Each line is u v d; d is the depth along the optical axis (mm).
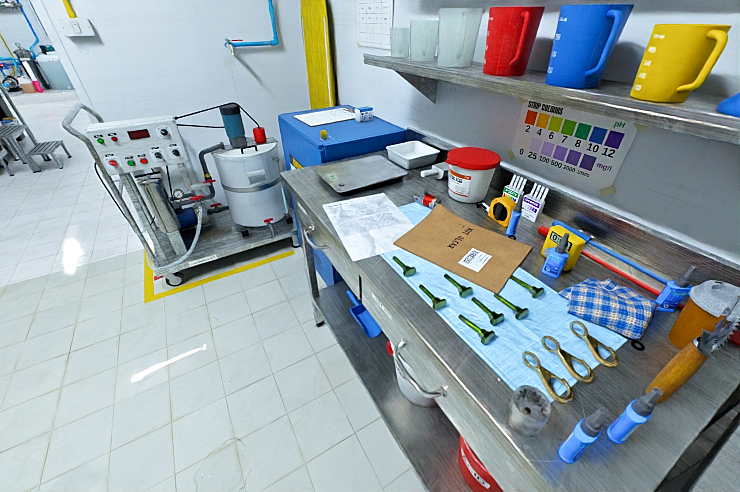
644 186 720
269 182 1958
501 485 522
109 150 1414
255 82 2078
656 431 448
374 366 1232
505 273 713
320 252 1726
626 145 722
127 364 1496
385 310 731
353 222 898
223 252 1940
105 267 2074
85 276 2003
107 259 2142
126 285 1935
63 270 2052
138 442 1222
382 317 762
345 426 1265
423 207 967
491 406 478
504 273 713
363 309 1442
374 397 1132
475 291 674
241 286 1922
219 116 2070
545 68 830
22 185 3089
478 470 795
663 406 476
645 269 711
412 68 914
